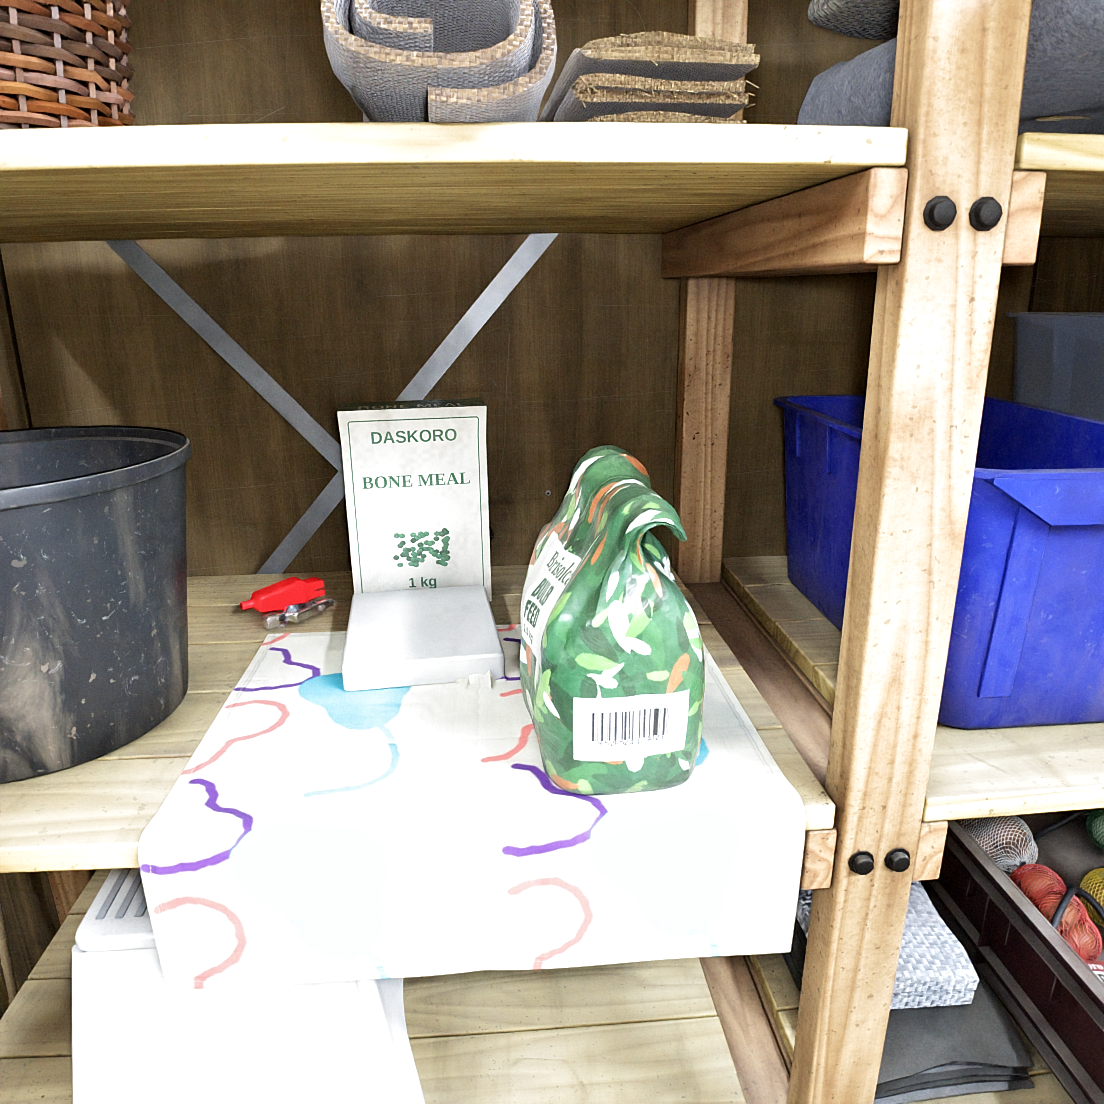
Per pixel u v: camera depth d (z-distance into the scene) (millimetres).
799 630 764
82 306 906
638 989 836
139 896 611
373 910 493
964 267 407
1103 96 490
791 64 889
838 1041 559
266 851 477
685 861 499
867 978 543
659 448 1008
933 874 526
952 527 449
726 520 1042
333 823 486
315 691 655
